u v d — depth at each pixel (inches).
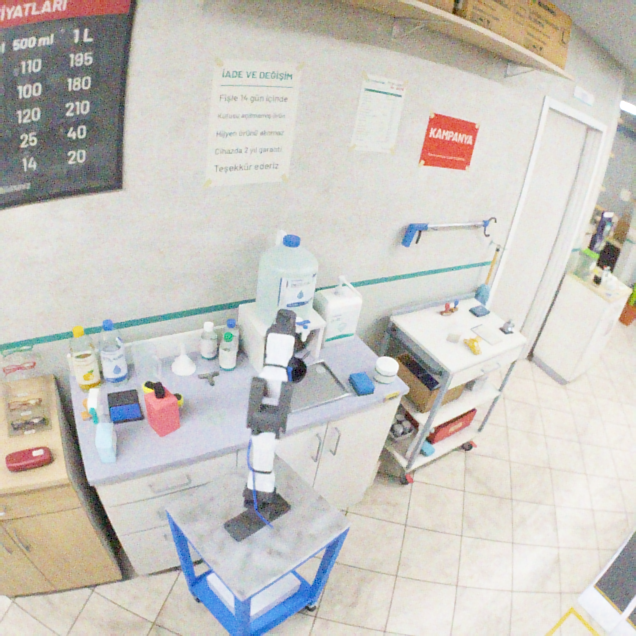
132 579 60.48
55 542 45.10
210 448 49.78
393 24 52.63
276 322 47.43
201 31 41.74
